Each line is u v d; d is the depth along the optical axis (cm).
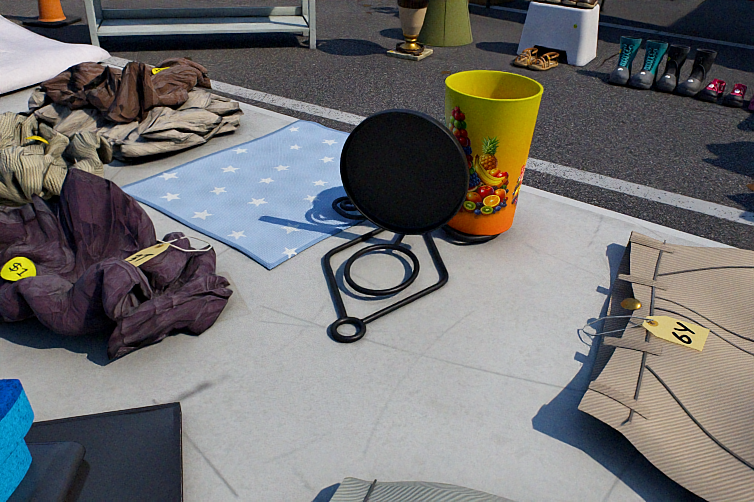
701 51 341.2
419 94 329.4
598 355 47.0
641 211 230.9
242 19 399.3
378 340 48.1
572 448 40.1
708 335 45.6
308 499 36.3
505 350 47.7
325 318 50.1
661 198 240.3
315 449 39.3
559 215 65.6
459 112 54.6
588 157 269.9
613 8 532.8
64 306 44.4
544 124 300.3
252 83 334.5
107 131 74.7
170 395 42.6
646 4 553.3
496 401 43.3
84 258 51.8
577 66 383.6
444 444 40.0
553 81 356.8
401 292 53.4
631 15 512.4
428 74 358.7
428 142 54.2
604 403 39.3
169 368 44.8
